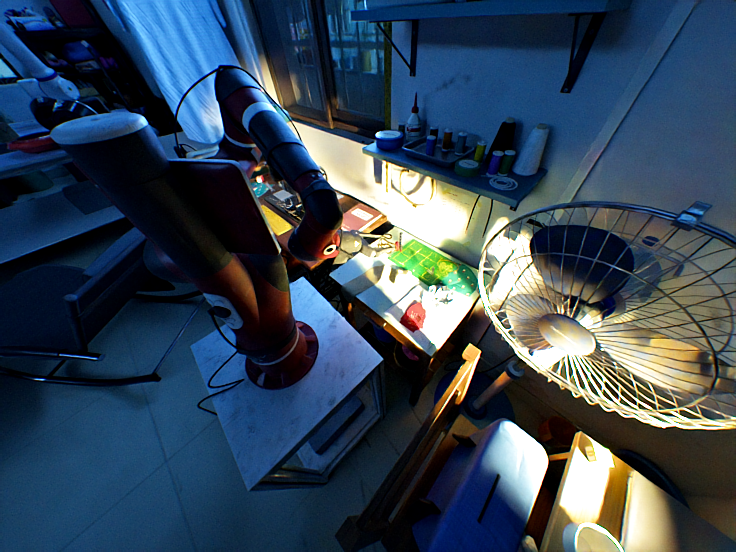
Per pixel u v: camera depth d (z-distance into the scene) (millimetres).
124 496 1045
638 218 545
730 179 430
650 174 494
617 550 387
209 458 1127
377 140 737
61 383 1340
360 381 636
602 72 463
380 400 931
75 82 2930
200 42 1137
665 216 291
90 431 1219
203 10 1087
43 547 949
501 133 580
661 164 476
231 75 551
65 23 2785
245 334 501
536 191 659
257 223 353
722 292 316
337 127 1173
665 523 430
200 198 330
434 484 689
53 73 2098
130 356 1492
